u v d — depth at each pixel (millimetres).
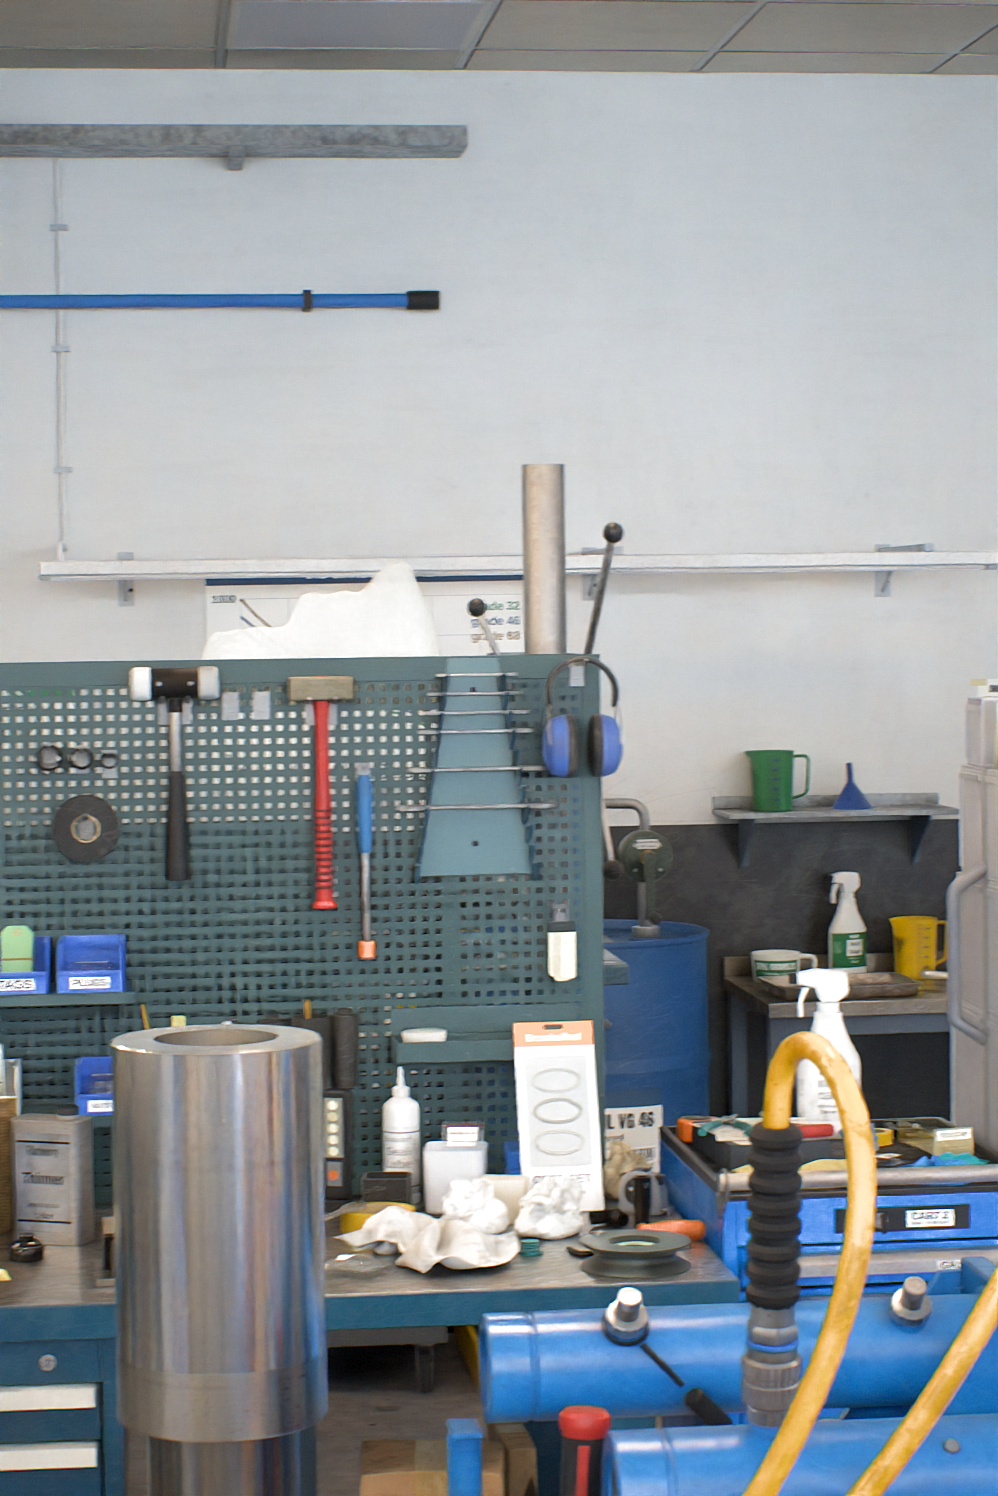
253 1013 4889
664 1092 7277
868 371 7884
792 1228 2241
